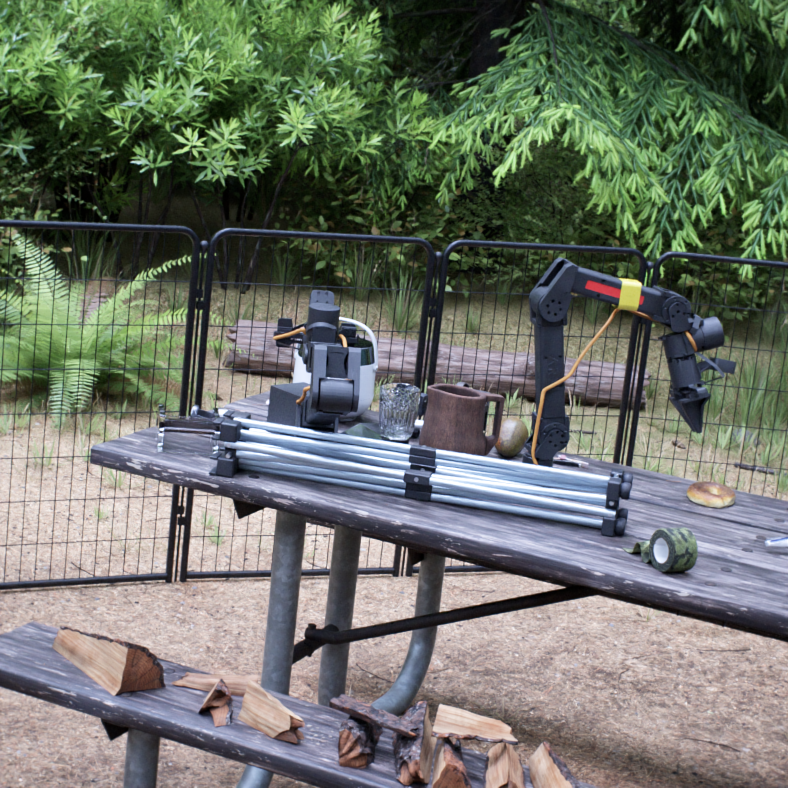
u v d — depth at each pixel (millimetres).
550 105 7545
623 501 3588
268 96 7718
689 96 8150
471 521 3345
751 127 7938
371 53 8284
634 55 8551
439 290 5170
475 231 9517
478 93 7827
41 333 7019
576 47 8271
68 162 8065
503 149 9477
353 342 3723
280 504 3402
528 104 7682
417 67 11495
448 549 3267
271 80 7566
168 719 3117
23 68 7294
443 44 10713
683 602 3091
